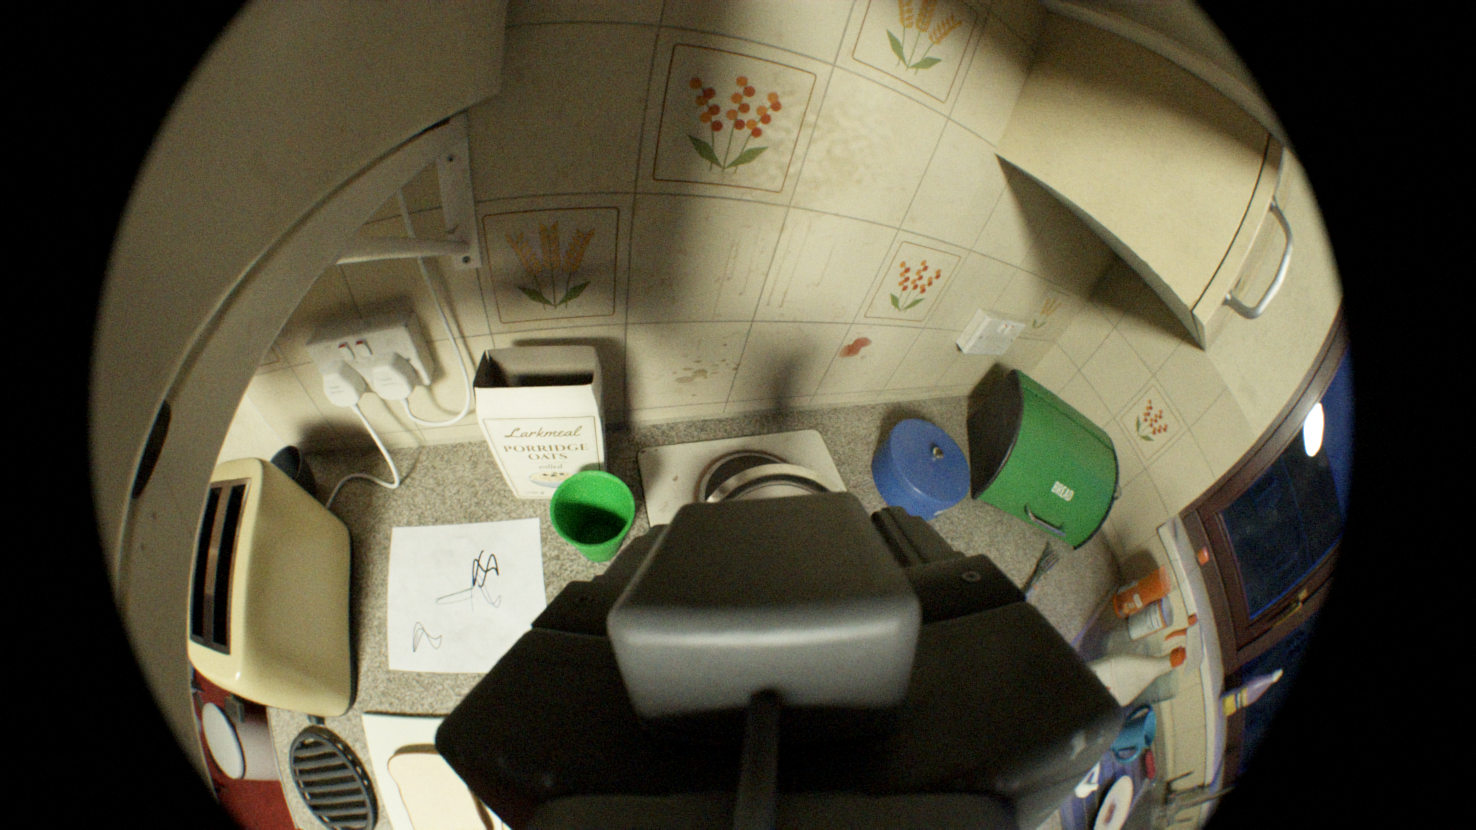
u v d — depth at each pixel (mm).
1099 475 509
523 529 423
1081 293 594
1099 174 200
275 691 107
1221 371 300
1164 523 442
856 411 670
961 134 295
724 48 208
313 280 75
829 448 602
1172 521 449
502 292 333
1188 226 125
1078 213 326
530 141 231
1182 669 277
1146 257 182
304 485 313
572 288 357
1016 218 404
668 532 54
